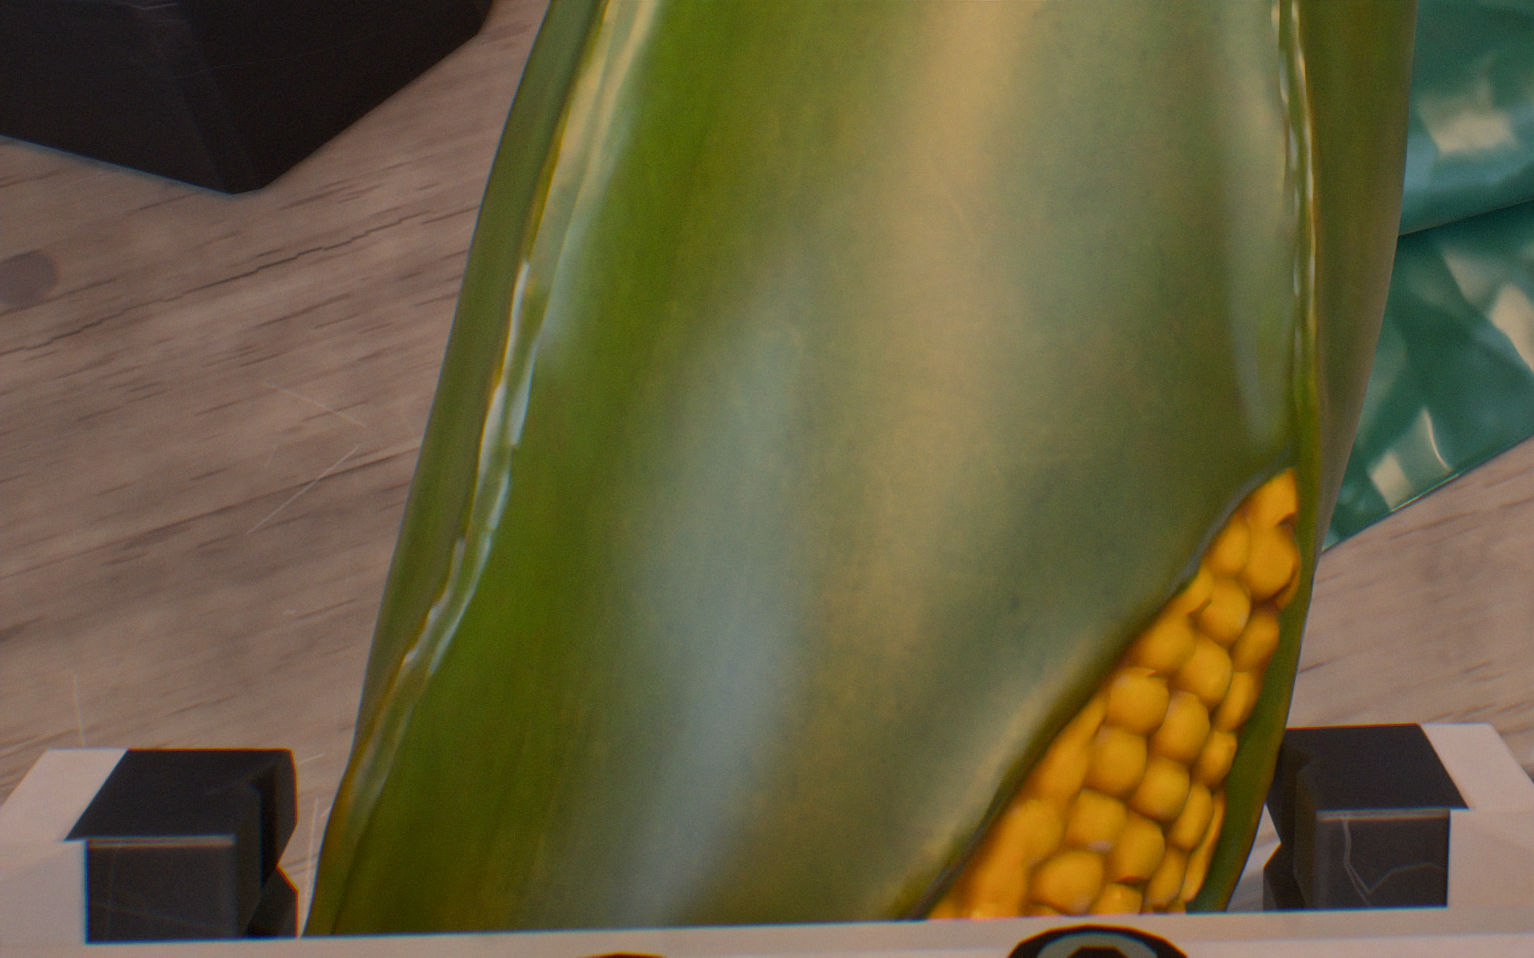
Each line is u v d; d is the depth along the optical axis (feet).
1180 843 0.532
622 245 0.524
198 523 1.135
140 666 1.100
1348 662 1.122
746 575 0.494
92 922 0.490
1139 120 0.524
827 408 0.500
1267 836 1.080
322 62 1.197
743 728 0.486
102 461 1.149
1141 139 0.523
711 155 0.522
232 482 1.146
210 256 1.206
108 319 1.186
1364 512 1.154
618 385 0.514
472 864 0.494
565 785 0.492
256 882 0.511
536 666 0.505
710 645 0.492
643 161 0.529
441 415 0.553
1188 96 0.530
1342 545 1.151
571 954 0.382
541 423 0.521
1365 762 0.543
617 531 0.504
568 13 0.563
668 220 0.521
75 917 0.486
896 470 0.496
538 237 0.527
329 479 1.149
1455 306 1.206
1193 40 0.534
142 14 1.107
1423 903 0.520
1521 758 1.104
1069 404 0.506
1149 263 0.518
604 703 0.495
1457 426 1.175
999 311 0.506
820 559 0.492
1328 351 0.539
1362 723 1.108
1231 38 0.537
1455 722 1.110
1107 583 0.504
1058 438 0.504
